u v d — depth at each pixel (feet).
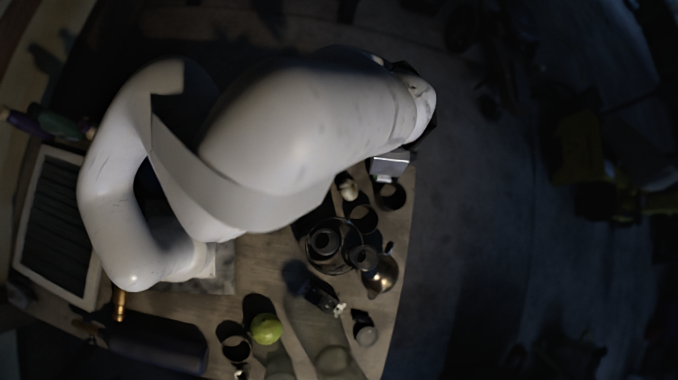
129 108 0.658
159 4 5.079
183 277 1.587
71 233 1.831
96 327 1.661
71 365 2.548
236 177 0.461
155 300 1.839
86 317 1.792
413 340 4.329
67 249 1.810
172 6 5.072
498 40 4.064
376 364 1.817
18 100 2.698
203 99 0.639
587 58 5.533
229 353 1.783
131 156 0.898
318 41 5.014
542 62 5.292
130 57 4.883
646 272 4.599
